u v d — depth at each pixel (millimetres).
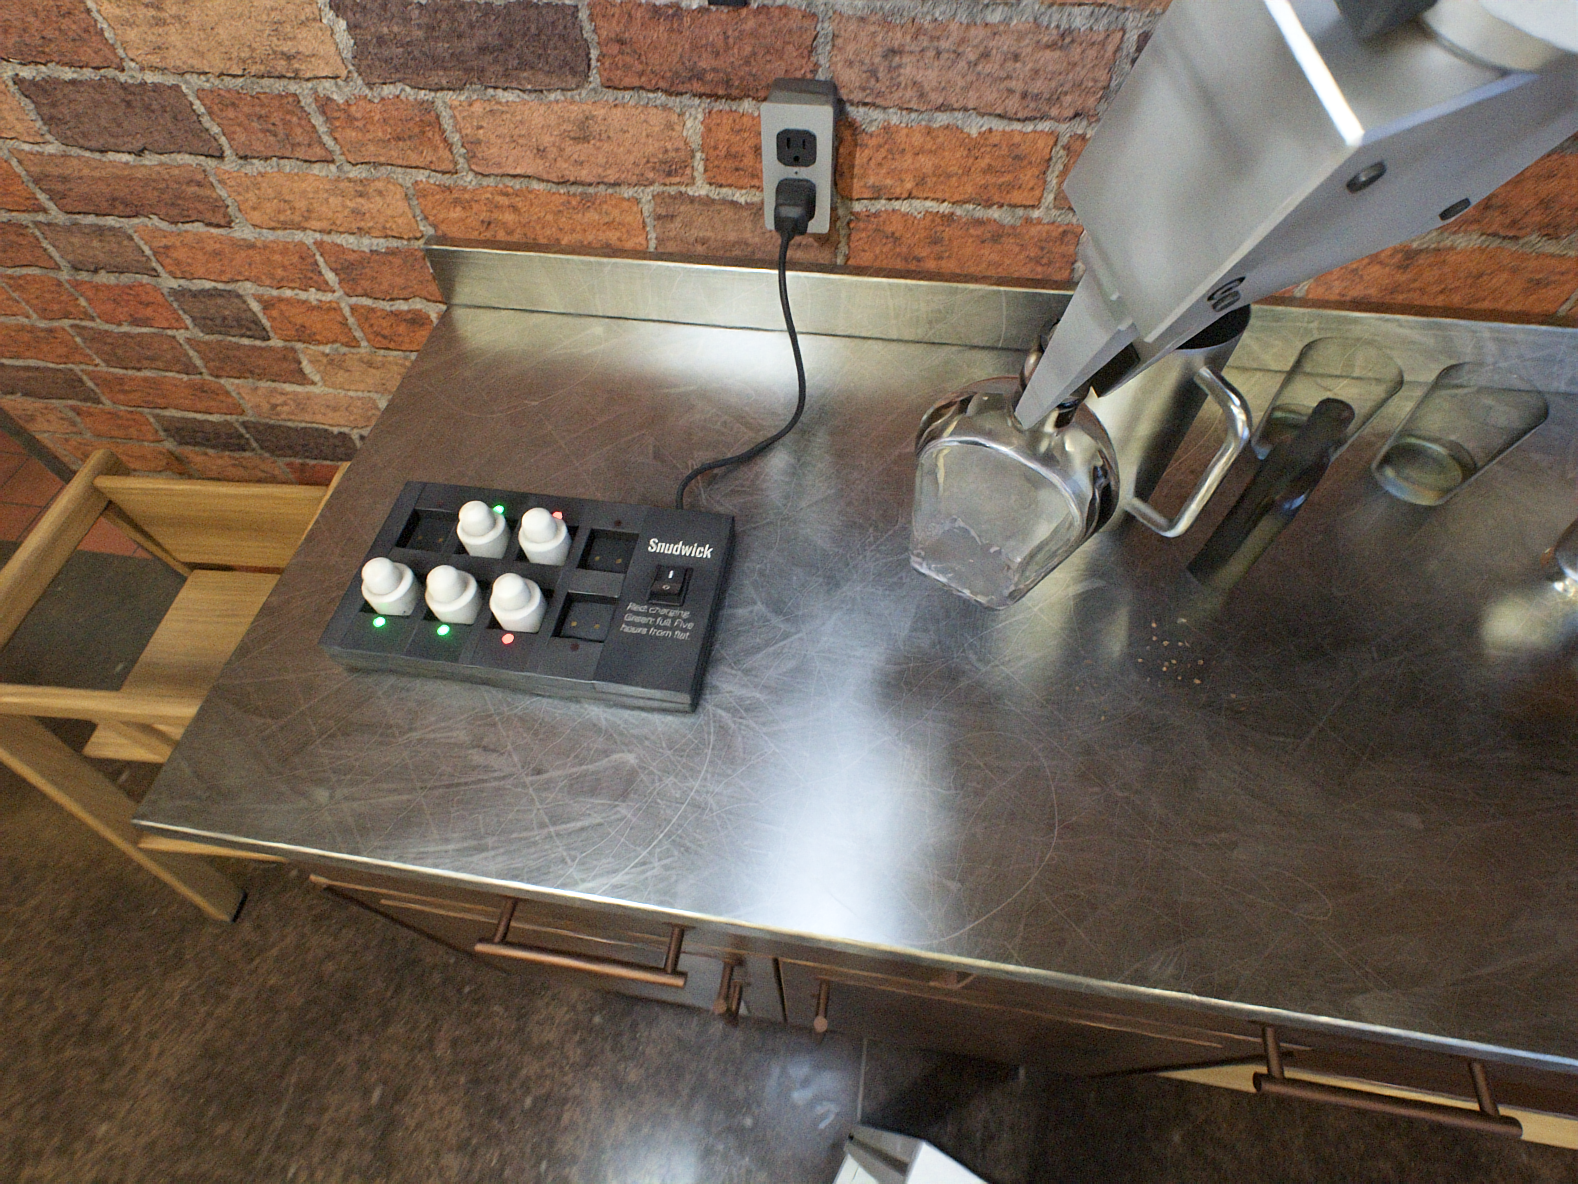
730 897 508
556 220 776
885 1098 1224
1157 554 648
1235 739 558
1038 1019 720
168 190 819
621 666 563
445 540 649
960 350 794
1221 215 159
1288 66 134
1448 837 516
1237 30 140
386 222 809
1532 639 595
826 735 568
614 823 537
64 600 1796
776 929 498
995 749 559
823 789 546
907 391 763
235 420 1125
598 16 620
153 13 672
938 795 541
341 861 537
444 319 845
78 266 927
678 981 586
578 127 695
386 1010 1312
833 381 774
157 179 810
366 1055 1277
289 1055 1280
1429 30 132
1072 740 561
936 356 790
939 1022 859
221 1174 1195
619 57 642
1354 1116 1195
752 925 499
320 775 562
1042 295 736
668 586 591
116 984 1346
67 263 926
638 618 585
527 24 633
